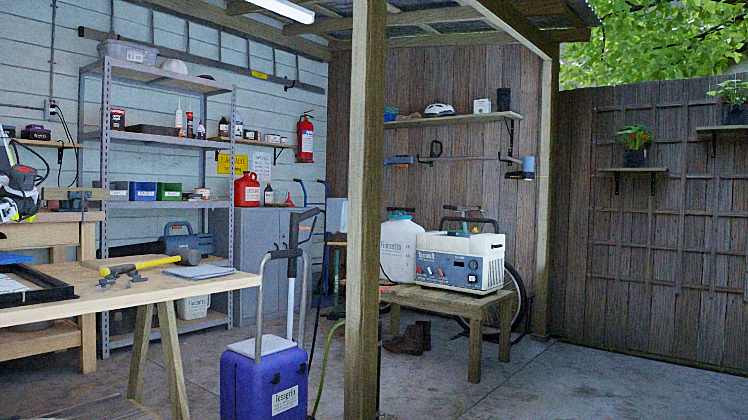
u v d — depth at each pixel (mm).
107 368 2589
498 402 2325
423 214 4032
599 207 3187
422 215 4039
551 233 3306
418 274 2908
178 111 3233
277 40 4142
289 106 4339
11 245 2211
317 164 4656
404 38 4079
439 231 3075
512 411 2227
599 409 2249
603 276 3173
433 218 3971
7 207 1071
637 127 2888
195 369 2642
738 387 2497
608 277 3153
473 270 2677
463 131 3791
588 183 3248
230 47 3809
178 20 3439
